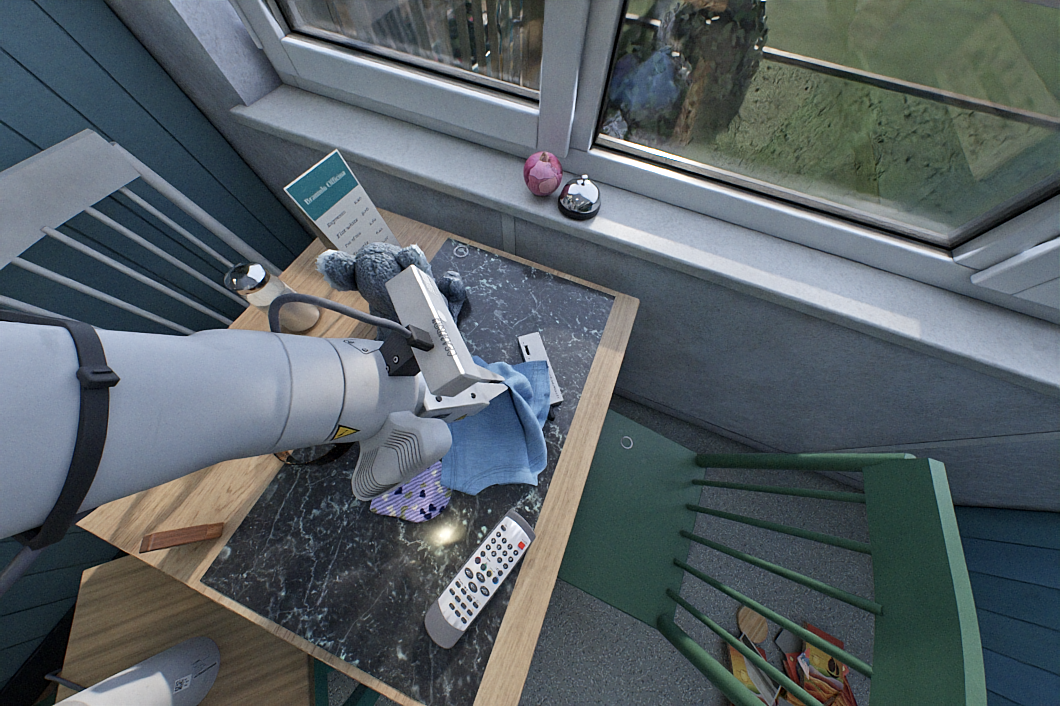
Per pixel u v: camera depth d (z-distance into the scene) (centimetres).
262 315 53.7
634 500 70.2
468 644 36.6
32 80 51.0
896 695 30.3
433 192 65.3
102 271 65.9
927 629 30.7
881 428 77.9
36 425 8.2
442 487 43.2
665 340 80.5
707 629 96.7
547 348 53.9
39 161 48.0
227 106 66.5
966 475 81.7
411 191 67.7
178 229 65.2
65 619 81.7
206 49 55.7
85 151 51.4
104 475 9.8
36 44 50.2
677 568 65.0
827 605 101.1
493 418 43.0
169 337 11.2
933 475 34.6
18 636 74.8
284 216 97.1
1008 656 78.9
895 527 36.2
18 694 78.3
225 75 59.3
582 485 44.8
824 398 76.0
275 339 15.3
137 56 59.9
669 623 58.4
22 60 49.6
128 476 10.4
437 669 35.5
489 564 38.2
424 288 18.6
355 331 53.4
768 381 78.9
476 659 36.0
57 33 51.5
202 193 76.5
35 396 8.2
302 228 104.1
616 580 63.5
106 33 55.8
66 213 52.2
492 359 52.4
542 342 54.3
